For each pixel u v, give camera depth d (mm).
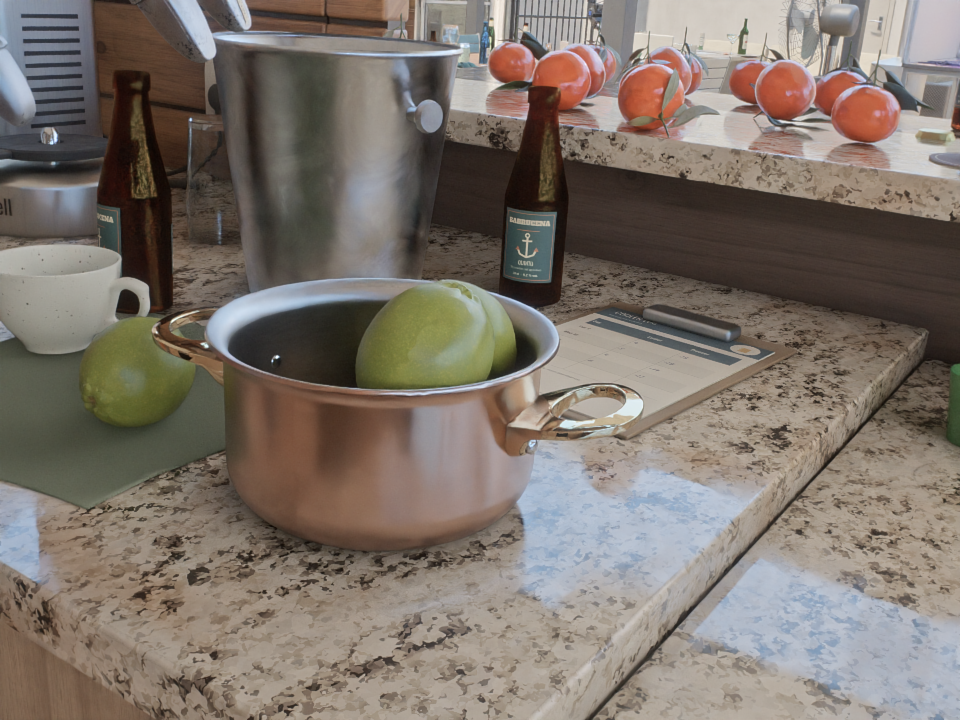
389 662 411
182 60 1324
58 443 577
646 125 870
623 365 740
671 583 481
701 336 814
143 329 582
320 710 382
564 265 1014
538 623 442
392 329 455
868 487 643
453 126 954
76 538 485
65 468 549
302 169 770
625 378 716
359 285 589
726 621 496
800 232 928
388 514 463
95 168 1039
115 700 471
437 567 480
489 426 471
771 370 761
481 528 496
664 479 580
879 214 885
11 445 571
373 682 399
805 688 451
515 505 541
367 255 808
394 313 459
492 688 400
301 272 808
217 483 545
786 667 464
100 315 701
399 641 424
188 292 859
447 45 868
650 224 1009
